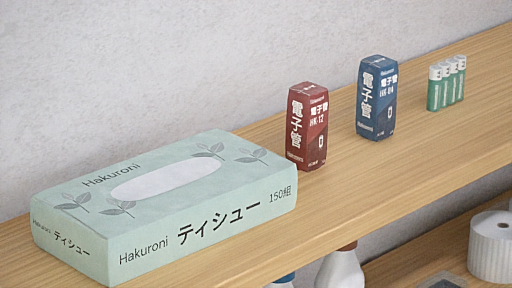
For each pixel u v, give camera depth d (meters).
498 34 1.871
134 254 1.301
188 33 1.518
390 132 1.585
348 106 1.659
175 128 1.548
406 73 1.749
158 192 1.355
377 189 1.477
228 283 1.314
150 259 1.317
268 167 1.408
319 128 1.495
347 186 1.482
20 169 1.412
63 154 1.446
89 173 1.389
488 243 1.799
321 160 1.515
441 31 1.835
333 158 1.539
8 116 1.381
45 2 1.371
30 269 1.322
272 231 1.395
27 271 1.319
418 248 1.891
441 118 1.635
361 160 1.536
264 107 1.639
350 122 1.621
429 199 1.503
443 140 1.584
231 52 1.573
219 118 1.592
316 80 1.690
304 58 1.662
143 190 1.358
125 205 1.332
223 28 1.553
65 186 1.364
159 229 1.312
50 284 1.300
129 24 1.455
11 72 1.368
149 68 1.493
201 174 1.390
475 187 2.003
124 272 1.299
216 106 1.582
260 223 1.405
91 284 1.301
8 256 1.342
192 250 1.351
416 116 1.639
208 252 1.356
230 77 1.584
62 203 1.333
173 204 1.335
